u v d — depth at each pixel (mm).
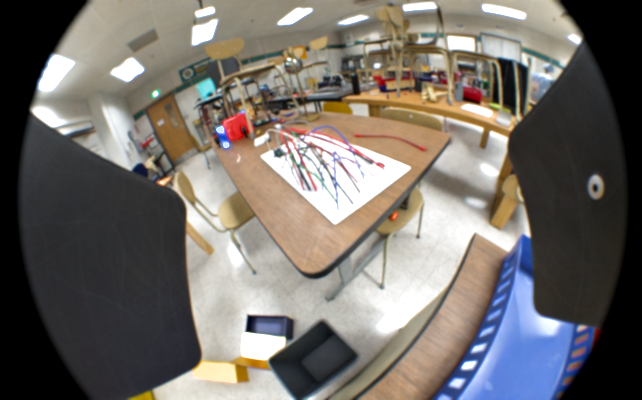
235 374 515
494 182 1221
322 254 302
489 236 878
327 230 341
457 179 1384
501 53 2541
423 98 1027
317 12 2949
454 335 140
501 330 107
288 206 421
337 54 5895
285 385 374
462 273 200
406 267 937
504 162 1065
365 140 617
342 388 385
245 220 911
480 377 76
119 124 1776
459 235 977
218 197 2026
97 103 936
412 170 429
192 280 1123
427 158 458
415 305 754
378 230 702
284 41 4424
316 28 4508
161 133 3467
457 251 900
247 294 996
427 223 1129
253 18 2380
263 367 503
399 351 261
